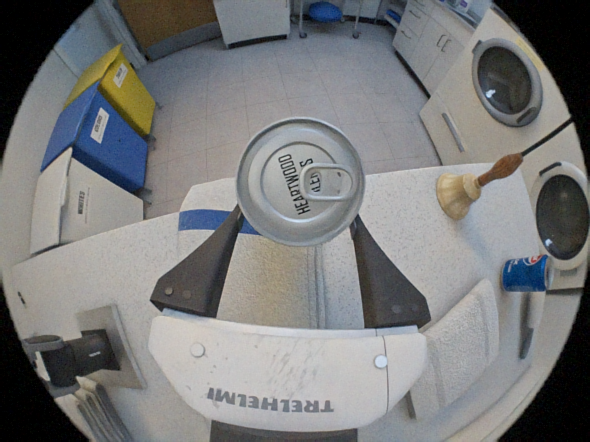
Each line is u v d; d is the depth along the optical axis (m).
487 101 0.643
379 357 0.063
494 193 0.292
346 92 1.397
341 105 1.368
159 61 1.561
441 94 1.020
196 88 1.423
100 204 0.724
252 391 0.055
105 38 0.929
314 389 0.056
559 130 0.269
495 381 0.208
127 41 1.108
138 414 0.205
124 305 0.253
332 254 0.272
